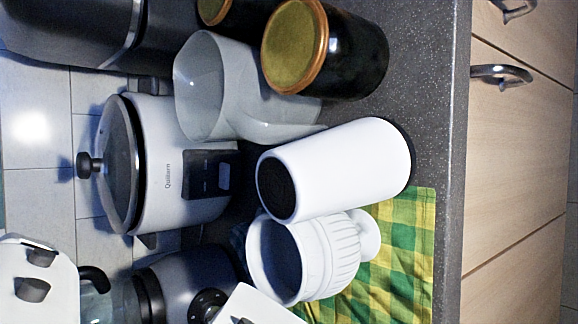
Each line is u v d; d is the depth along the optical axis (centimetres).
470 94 39.8
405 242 33.3
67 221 62.2
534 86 57.8
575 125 91.8
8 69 55.6
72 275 6.3
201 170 46.3
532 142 58.9
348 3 37.7
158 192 44.3
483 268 46.0
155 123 44.7
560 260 81.0
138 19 40.1
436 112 30.6
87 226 64.4
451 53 29.3
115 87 66.4
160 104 47.7
